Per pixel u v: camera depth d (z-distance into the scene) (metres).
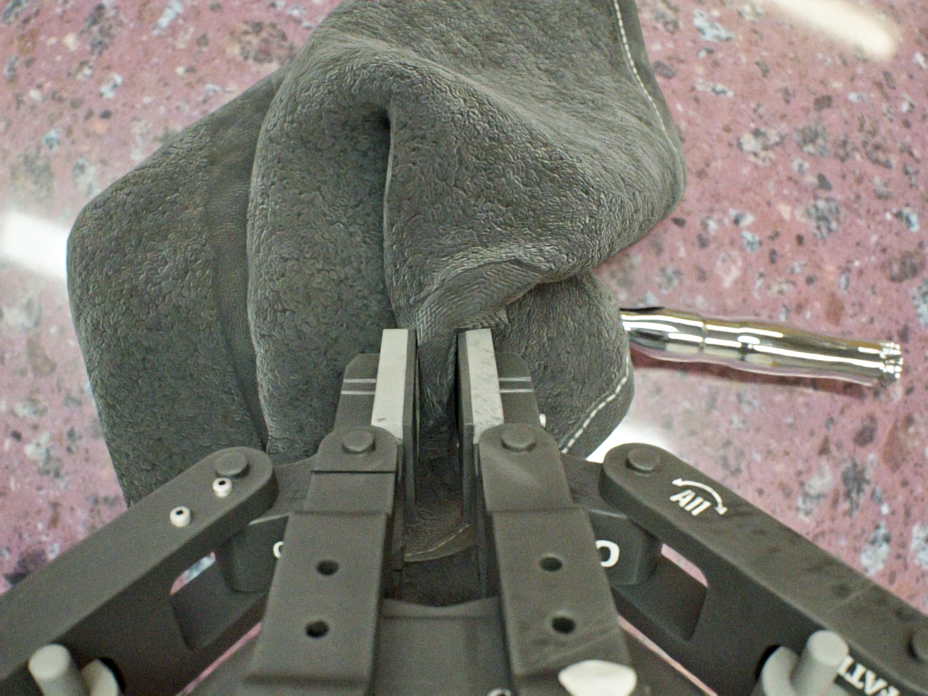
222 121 0.185
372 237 0.161
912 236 0.215
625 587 0.108
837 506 0.200
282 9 0.213
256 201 0.158
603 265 0.206
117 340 0.168
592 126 0.182
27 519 0.185
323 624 0.073
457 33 0.191
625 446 0.108
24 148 0.201
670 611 0.104
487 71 0.190
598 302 0.171
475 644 0.077
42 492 0.187
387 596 0.088
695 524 0.093
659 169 0.186
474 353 0.136
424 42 0.185
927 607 0.198
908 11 0.230
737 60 0.220
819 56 0.223
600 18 0.206
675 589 0.107
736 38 0.221
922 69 0.226
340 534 0.084
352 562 0.080
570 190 0.153
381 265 0.161
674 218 0.210
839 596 0.080
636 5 0.221
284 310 0.155
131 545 0.087
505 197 0.150
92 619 0.077
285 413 0.162
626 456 0.106
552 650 0.069
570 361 0.165
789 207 0.213
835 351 0.185
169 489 0.097
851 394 0.206
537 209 0.150
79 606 0.077
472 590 0.182
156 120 0.205
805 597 0.080
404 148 0.143
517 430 0.109
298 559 0.080
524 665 0.068
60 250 0.197
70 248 0.173
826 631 0.075
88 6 0.209
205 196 0.173
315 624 0.073
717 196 0.212
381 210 0.162
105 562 0.084
